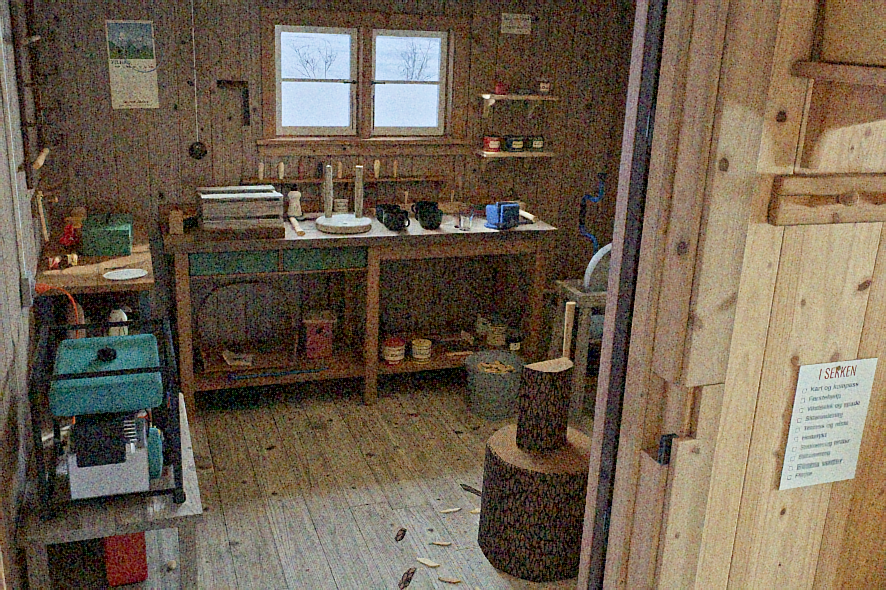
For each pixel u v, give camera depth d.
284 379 4.251
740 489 1.368
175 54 4.195
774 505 1.404
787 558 1.450
